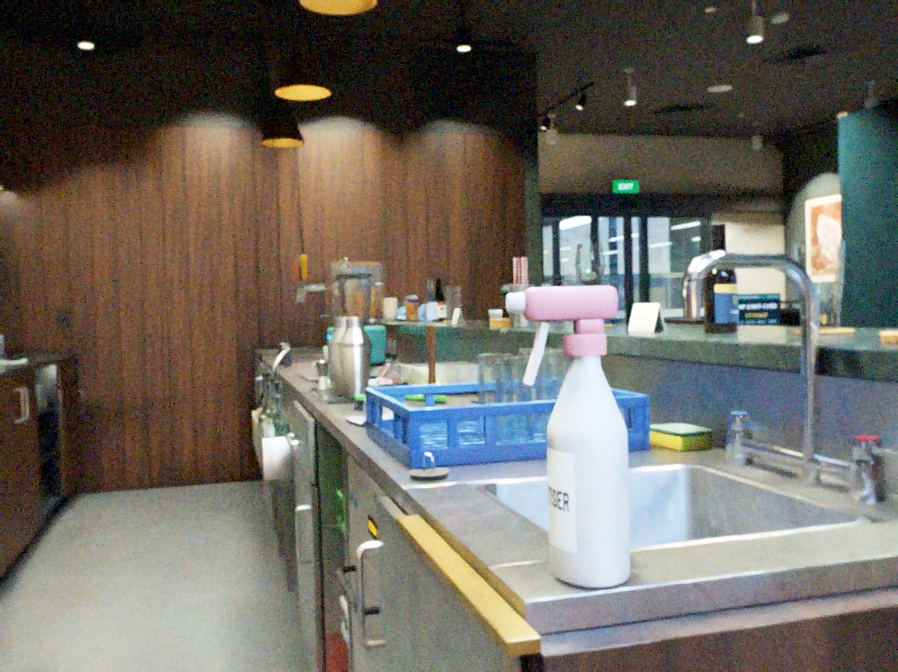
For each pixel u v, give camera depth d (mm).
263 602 3405
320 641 2209
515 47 6190
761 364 1224
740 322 7260
